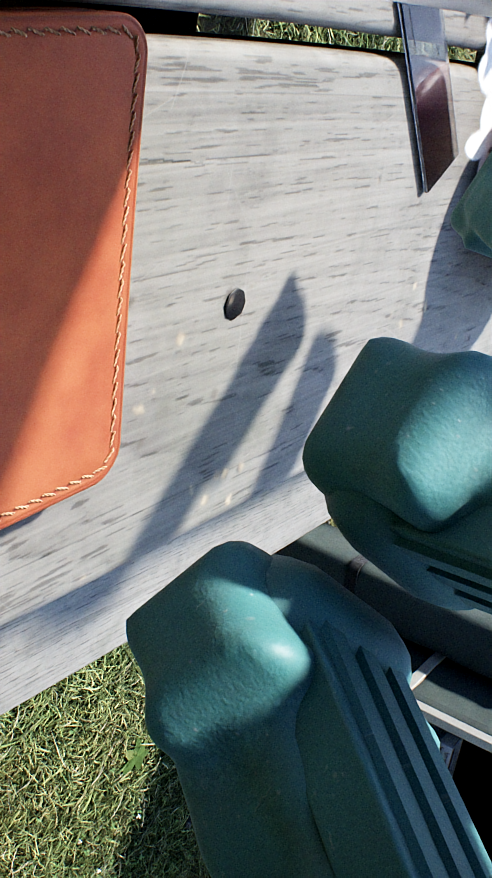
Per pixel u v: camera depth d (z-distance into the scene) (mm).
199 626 81
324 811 71
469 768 2111
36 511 208
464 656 1754
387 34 288
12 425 192
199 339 260
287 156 264
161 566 850
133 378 243
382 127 300
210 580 84
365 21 272
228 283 262
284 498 994
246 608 81
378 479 80
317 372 318
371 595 1843
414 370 82
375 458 80
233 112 238
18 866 1618
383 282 335
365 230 313
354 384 85
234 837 76
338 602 87
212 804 79
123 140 191
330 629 84
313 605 84
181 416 265
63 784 1650
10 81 162
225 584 83
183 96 221
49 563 239
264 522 976
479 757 2087
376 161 304
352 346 332
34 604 240
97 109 182
